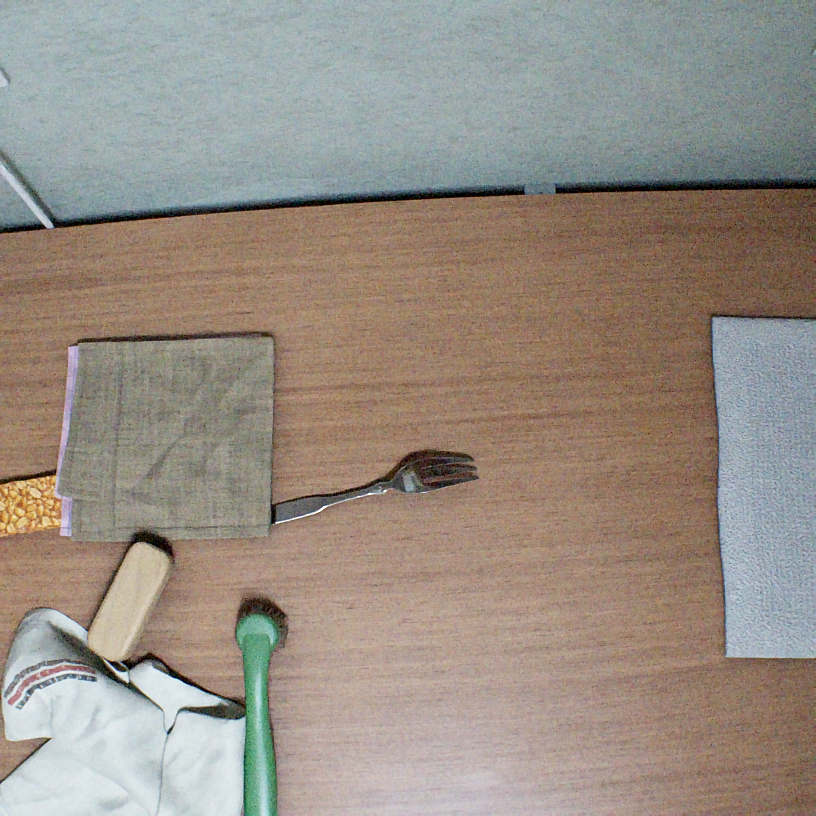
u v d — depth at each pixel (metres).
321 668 0.637
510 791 0.607
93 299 0.733
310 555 0.664
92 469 0.679
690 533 0.663
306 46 0.590
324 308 0.725
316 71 0.618
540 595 0.651
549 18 0.572
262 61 0.602
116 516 0.669
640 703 0.624
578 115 0.688
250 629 0.613
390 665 0.637
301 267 0.737
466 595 0.652
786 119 0.696
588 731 0.619
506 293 0.727
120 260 0.744
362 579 0.657
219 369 0.702
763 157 0.755
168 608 0.652
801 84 0.647
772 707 0.620
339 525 0.670
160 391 0.697
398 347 0.714
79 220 0.803
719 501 0.664
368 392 0.702
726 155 0.752
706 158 0.756
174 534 0.666
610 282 0.728
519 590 0.653
